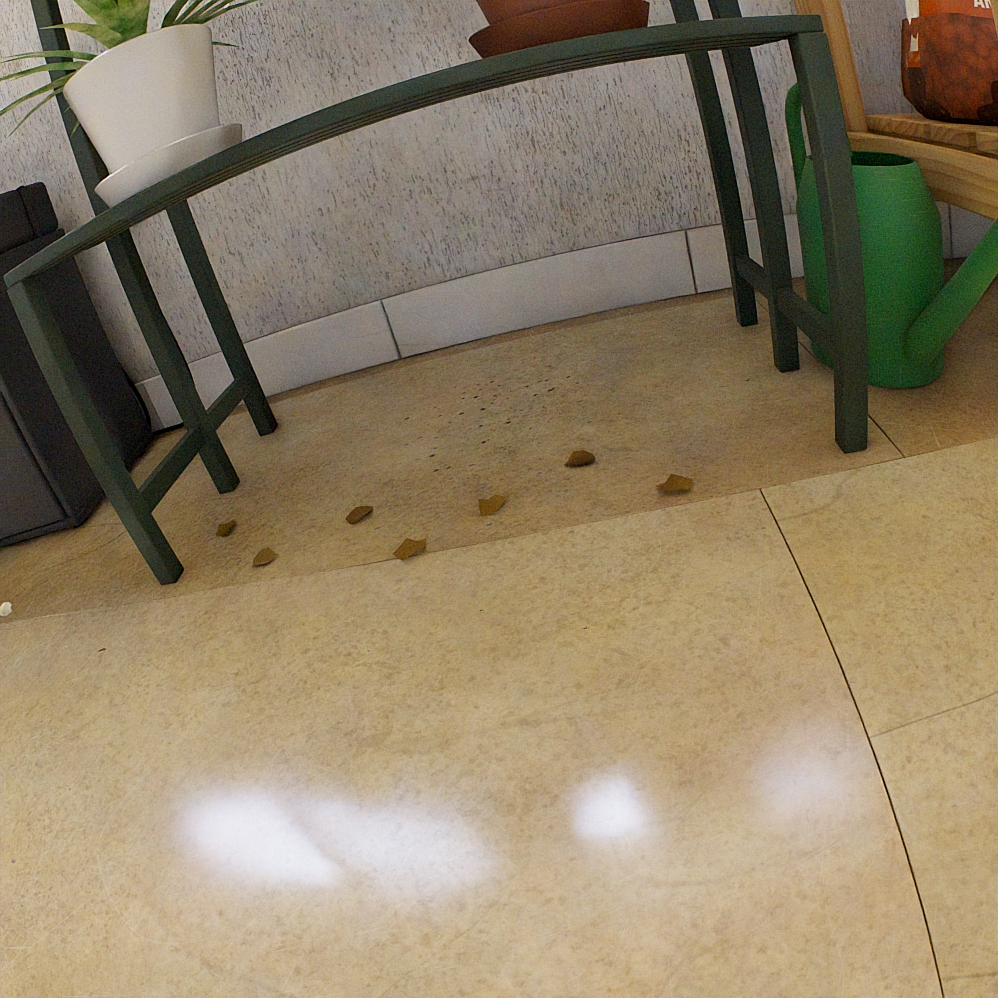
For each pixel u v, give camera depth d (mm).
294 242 771
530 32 305
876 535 348
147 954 231
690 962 191
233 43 620
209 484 681
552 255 763
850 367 386
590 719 307
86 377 731
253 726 359
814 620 314
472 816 277
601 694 319
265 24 608
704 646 324
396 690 358
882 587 315
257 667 404
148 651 449
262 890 261
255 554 527
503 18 319
